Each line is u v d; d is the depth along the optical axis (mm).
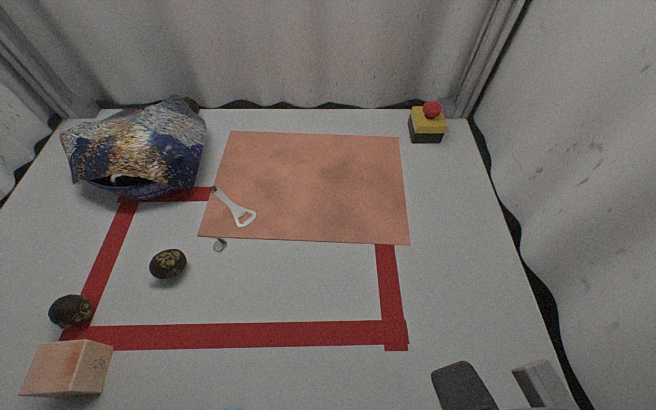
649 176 342
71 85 731
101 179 610
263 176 648
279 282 525
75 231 573
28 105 684
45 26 624
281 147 695
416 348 470
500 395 438
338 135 719
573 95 442
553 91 481
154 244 560
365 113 767
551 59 504
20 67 625
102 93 761
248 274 532
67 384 382
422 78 748
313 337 477
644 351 353
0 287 513
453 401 268
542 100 507
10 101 626
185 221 588
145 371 448
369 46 647
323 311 499
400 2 578
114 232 572
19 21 606
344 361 459
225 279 526
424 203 619
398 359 462
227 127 732
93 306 498
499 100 658
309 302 507
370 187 636
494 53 616
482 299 513
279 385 441
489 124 702
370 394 436
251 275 531
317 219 592
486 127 714
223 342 471
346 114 764
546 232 497
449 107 731
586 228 427
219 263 542
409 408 428
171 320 488
